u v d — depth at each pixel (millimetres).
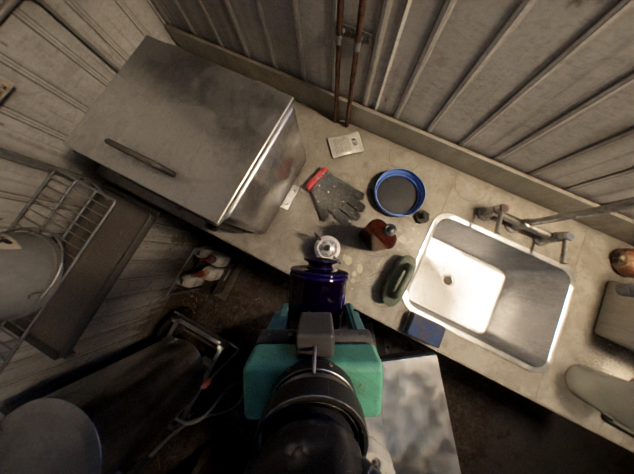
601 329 541
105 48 565
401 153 656
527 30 311
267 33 524
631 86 314
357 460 84
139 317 1160
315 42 489
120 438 651
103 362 1061
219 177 386
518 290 708
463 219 613
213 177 387
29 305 474
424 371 547
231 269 1434
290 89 657
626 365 541
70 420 598
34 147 529
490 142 520
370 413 134
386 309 576
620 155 409
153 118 411
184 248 1245
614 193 490
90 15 514
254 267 1493
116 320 1022
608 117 362
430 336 530
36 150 534
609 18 265
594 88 336
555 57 323
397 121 581
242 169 388
